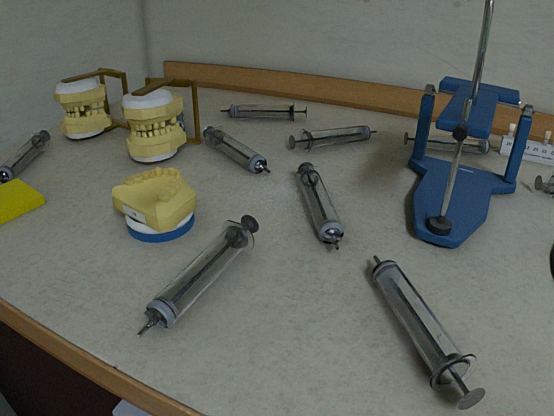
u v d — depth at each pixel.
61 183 0.456
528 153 0.538
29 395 0.499
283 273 0.326
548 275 0.321
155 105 0.458
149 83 0.535
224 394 0.228
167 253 0.345
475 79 0.331
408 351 0.257
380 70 0.684
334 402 0.224
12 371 0.477
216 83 0.821
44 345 0.276
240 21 0.750
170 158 0.519
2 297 0.288
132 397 0.242
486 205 0.398
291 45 0.731
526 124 0.405
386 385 0.234
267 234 0.373
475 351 0.254
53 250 0.343
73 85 0.528
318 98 0.743
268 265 0.334
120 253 0.343
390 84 0.688
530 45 0.558
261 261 0.339
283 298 0.301
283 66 0.758
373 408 0.220
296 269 0.330
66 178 0.468
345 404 0.223
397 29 0.638
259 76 0.772
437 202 0.402
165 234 0.357
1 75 0.575
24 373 0.446
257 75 0.773
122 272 0.321
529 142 0.534
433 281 0.318
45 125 0.682
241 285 0.313
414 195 0.414
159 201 0.339
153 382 0.233
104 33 0.752
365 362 0.250
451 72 0.633
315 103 0.742
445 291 0.307
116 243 0.356
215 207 0.414
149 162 0.501
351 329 0.274
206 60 0.822
